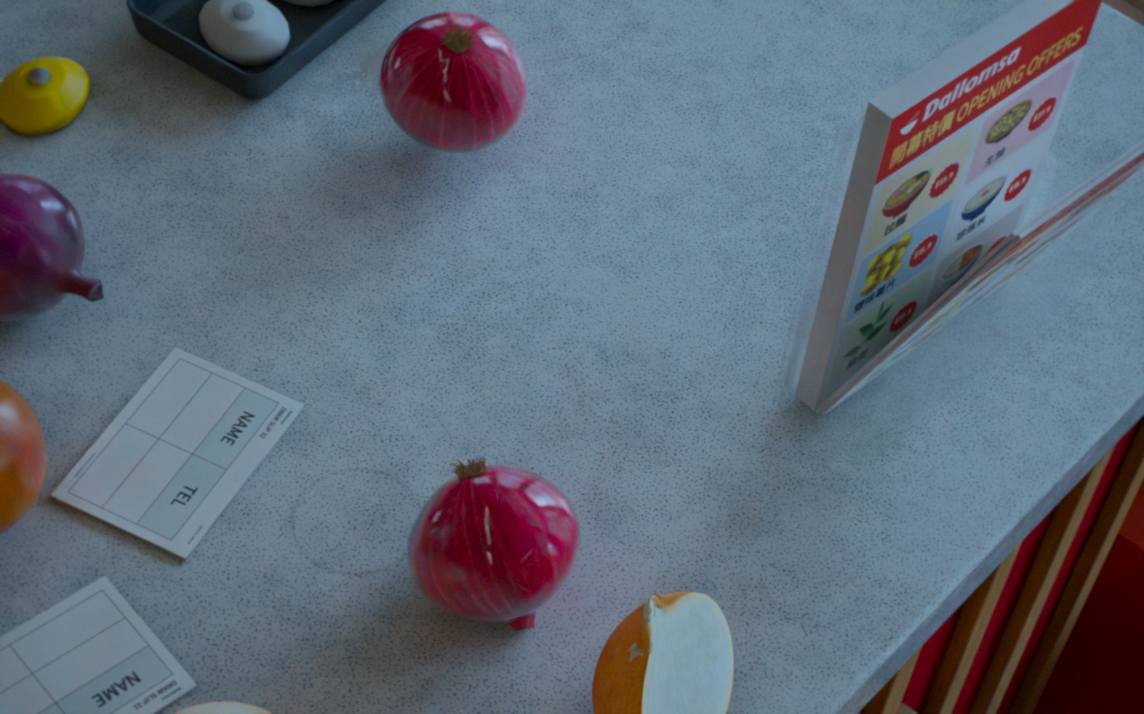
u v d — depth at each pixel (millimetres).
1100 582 1710
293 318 1127
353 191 1186
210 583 1022
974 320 1161
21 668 984
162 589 1018
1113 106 1273
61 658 989
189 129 1206
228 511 1048
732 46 1282
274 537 1041
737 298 1158
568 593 1033
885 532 1069
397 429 1087
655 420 1102
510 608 981
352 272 1150
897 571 1055
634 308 1149
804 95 1260
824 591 1045
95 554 1028
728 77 1265
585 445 1089
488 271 1157
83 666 987
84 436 1070
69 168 1181
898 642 1031
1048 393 1133
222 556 1032
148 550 1031
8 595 1011
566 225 1182
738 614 1033
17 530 1033
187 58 1226
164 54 1242
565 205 1192
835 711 1006
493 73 1152
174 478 1055
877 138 960
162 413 1079
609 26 1285
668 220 1190
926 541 1068
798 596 1042
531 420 1096
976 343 1151
